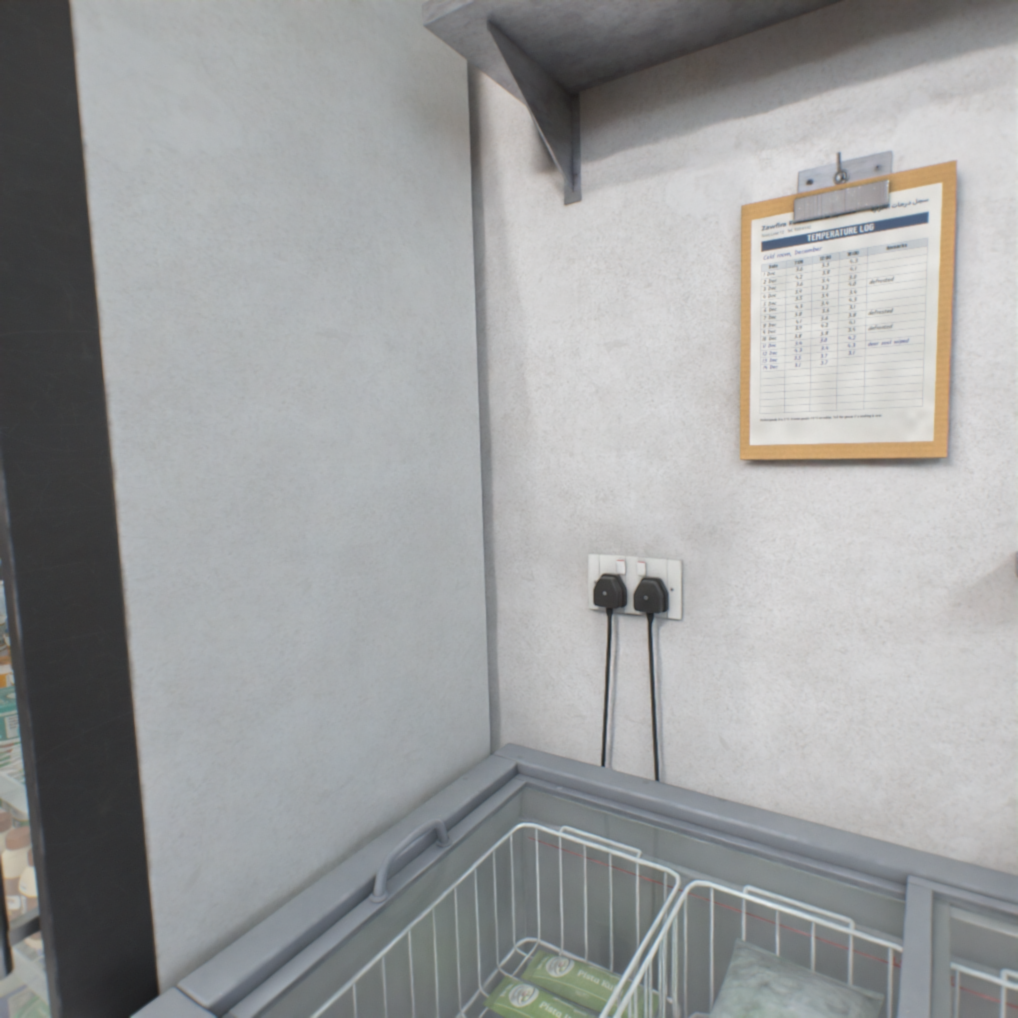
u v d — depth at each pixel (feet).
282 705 2.498
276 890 2.500
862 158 2.538
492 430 3.602
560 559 3.454
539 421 3.438
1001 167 2.329
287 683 2.515
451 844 2.812
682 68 2.876
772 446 2.763
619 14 2.568
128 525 2.002
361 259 2.769
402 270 2.980
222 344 2.246
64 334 1.841
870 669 2.716
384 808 2.985
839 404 2.612
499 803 3.120
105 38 1.907
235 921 2.355
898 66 2.460
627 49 2.801
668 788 3.092
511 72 2.719
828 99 2.592
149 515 2.055
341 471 2.711
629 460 3.191
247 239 2.314
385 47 2.849
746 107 2.754
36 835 1.840
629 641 3.288
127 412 1.990
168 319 2.087
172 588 2.124
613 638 3.334
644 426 3.133
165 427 2.089
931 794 2.642
